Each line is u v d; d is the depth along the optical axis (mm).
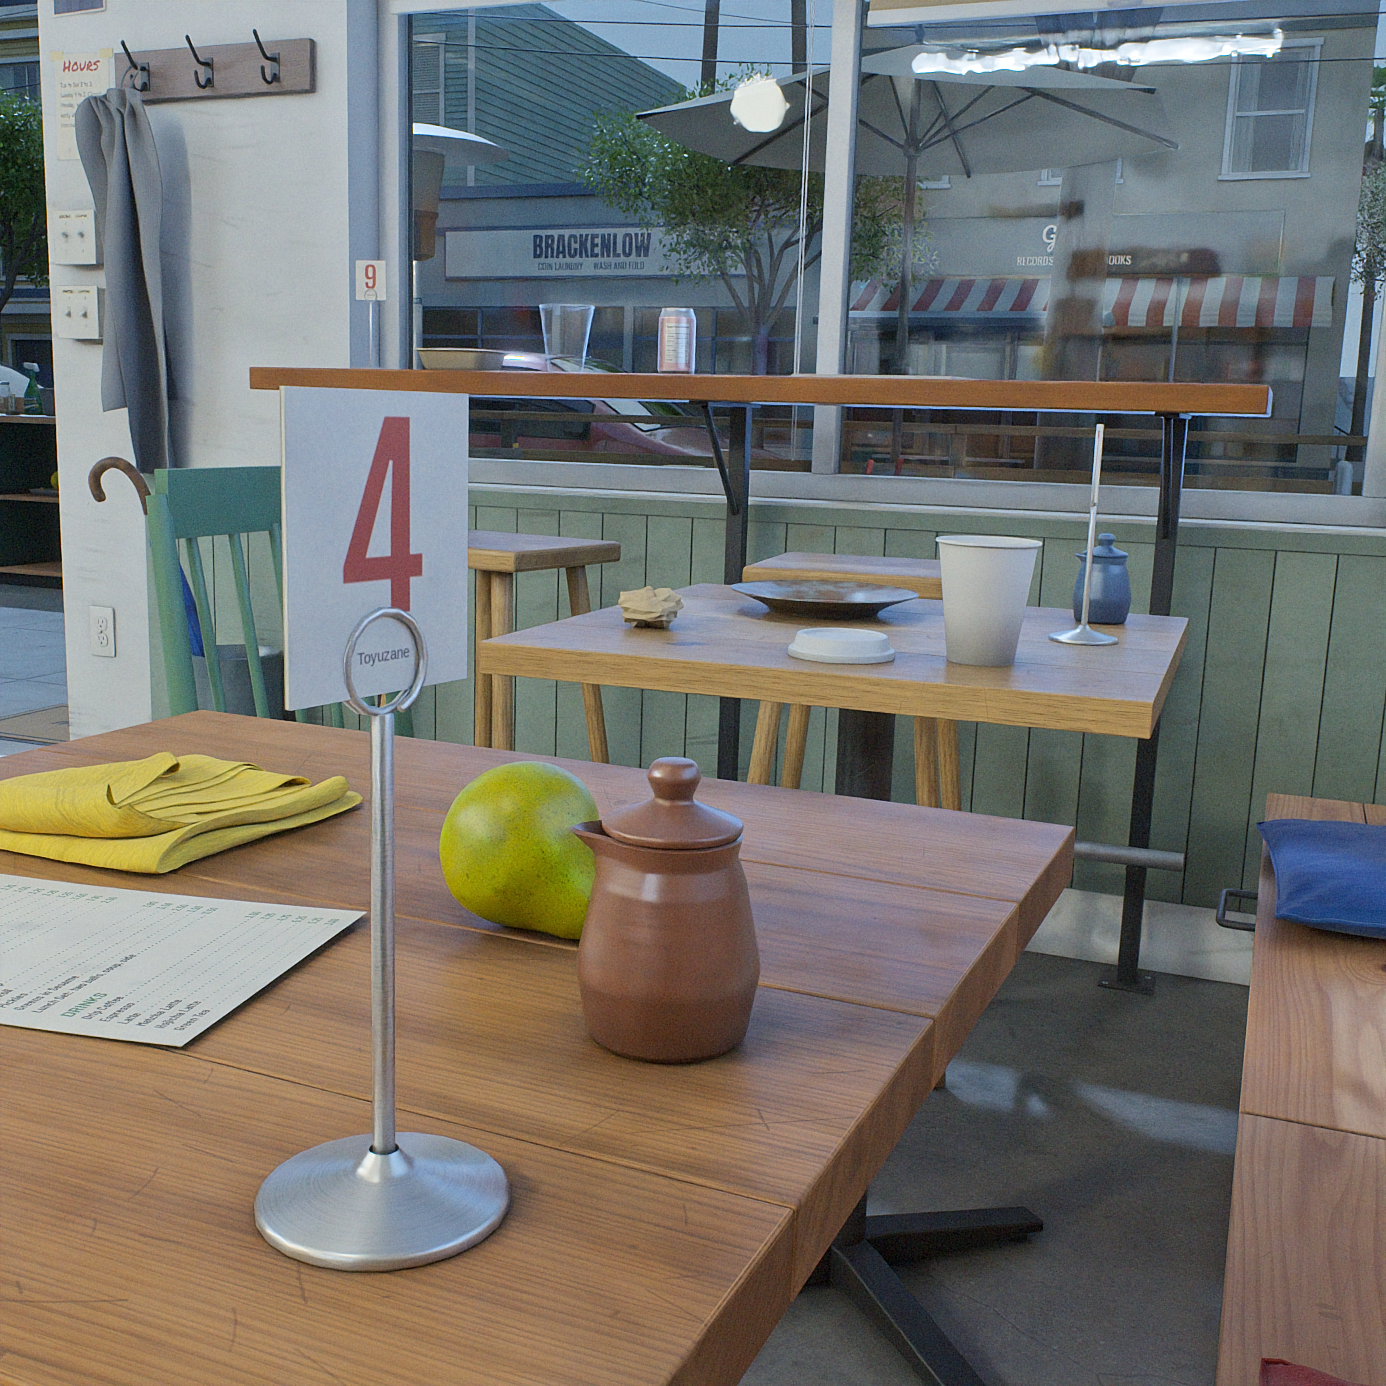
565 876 598
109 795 730
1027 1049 2347
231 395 3278
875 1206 1864
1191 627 2587
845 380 2409
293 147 3121
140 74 3210
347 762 911
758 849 752
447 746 962
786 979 579
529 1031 523
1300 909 1504
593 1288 371
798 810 830
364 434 364
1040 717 1226
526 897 597
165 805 752
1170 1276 1729
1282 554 2514
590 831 517
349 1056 499
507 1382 334
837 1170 445
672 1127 456
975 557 1321
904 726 2811
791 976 582
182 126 3217
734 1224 402
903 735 2814
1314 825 1744
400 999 548
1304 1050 1250
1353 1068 1218
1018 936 685
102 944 589
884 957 606
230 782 809
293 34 3079
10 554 7804
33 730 4354
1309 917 1500
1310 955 1479
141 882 673
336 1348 344
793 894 683
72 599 3541
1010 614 1337
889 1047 519
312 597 357
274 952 583
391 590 379
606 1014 500
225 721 1018
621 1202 411
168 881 675
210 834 714
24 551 7889
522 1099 471
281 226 3162
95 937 597
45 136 3359
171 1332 348
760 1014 544
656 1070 495
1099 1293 1690
